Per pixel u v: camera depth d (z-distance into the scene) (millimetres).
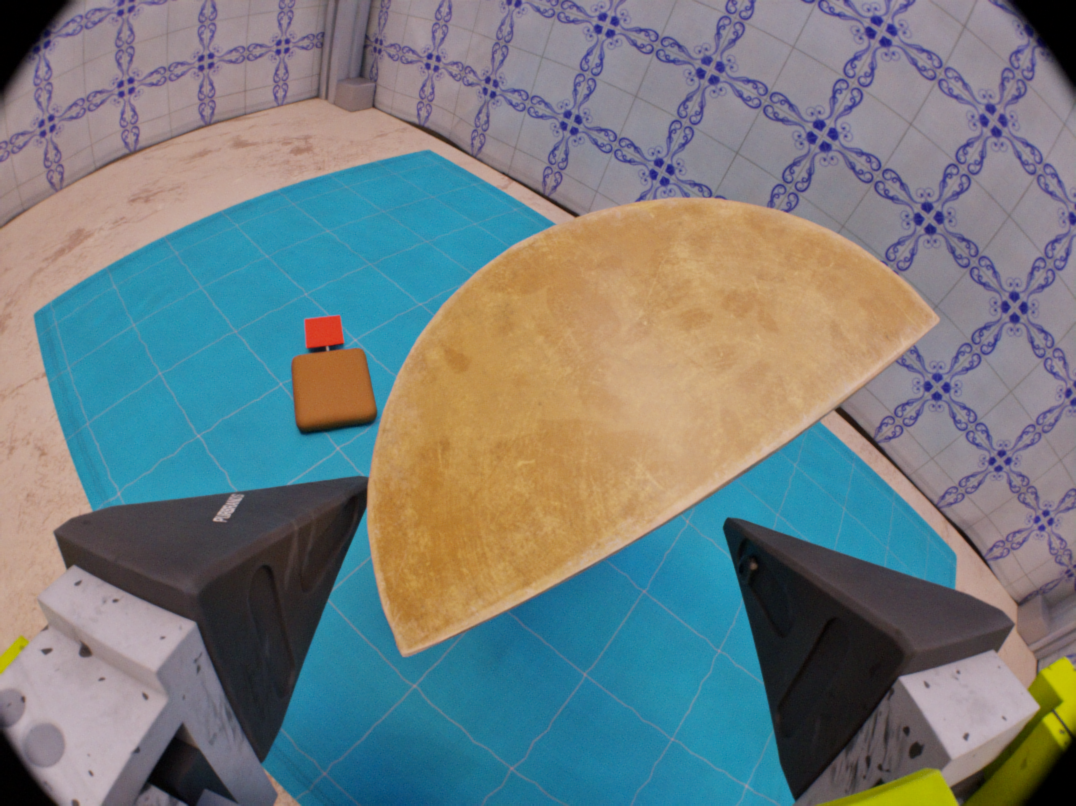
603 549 75
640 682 196
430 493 82
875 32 194
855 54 215
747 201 337
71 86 212
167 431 198
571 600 213
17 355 179
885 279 87
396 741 154
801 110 268
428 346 94
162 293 247
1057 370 213
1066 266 177
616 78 341
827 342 83
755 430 79
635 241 98
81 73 213
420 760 152
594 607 214
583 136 392
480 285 98
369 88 478
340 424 228
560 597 213
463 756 157
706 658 210
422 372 91
